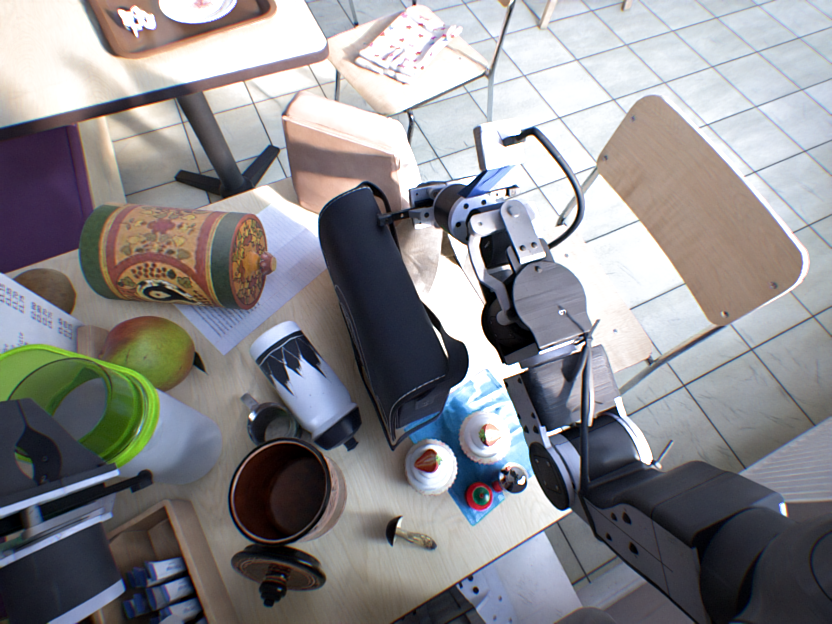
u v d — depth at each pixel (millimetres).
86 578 280
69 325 616
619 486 331
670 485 274
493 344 435
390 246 489
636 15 2324
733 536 224
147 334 540
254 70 940
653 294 1591
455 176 1790
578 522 1255
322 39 983
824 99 2098
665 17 2328
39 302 568
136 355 517
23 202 1107
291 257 734
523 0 2338
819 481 861
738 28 2314
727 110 2034
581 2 2353
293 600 529
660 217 893
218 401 627
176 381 572
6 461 283
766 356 1504
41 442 316
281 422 618
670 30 2280
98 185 1354
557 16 2290
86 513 303
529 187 1782
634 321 1038
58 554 275
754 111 2039
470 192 427
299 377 557
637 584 1064
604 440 359
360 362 626
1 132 835
